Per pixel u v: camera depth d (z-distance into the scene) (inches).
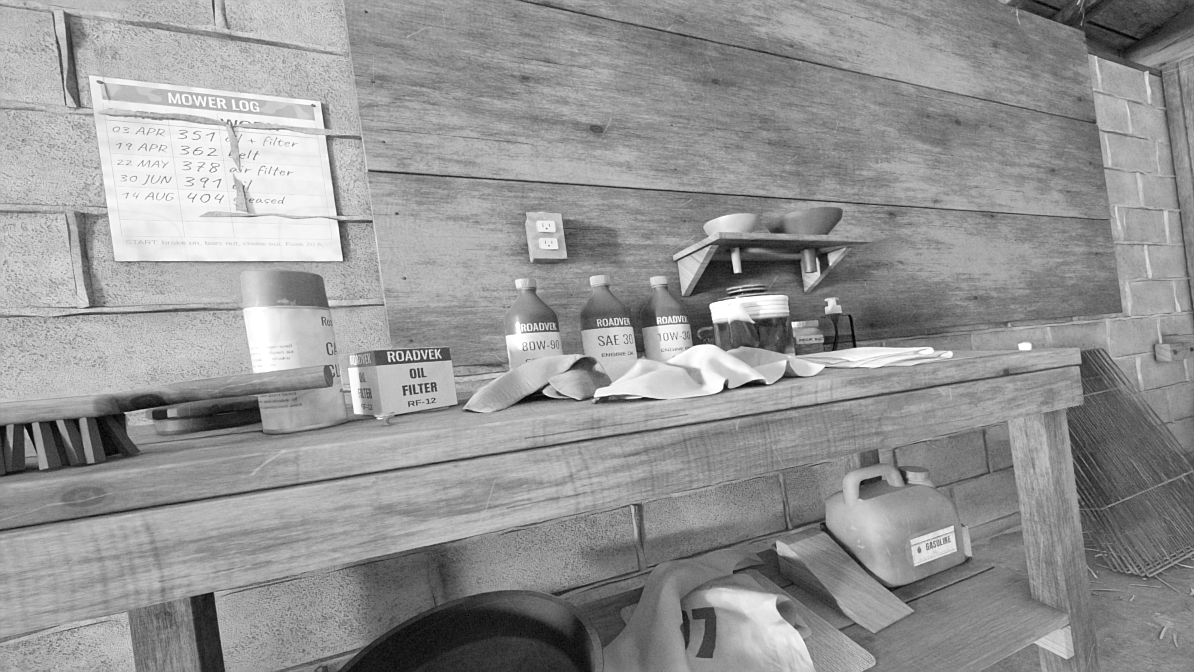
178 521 10.12
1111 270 57.51
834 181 40.49
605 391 15.76
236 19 26.43
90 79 23.80
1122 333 61.96
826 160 40.25
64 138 23.43
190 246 25.00
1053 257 52.80
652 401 15.19
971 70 48.69
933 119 45.97
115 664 23.18
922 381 19.77
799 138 39.20
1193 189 68.25
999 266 48.88
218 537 10.37
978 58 49.25
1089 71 57.83
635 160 33.22
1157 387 65.31
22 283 22.62
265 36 26.63
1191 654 30.58
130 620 19.71
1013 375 22.09
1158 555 41.26
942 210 45.82
